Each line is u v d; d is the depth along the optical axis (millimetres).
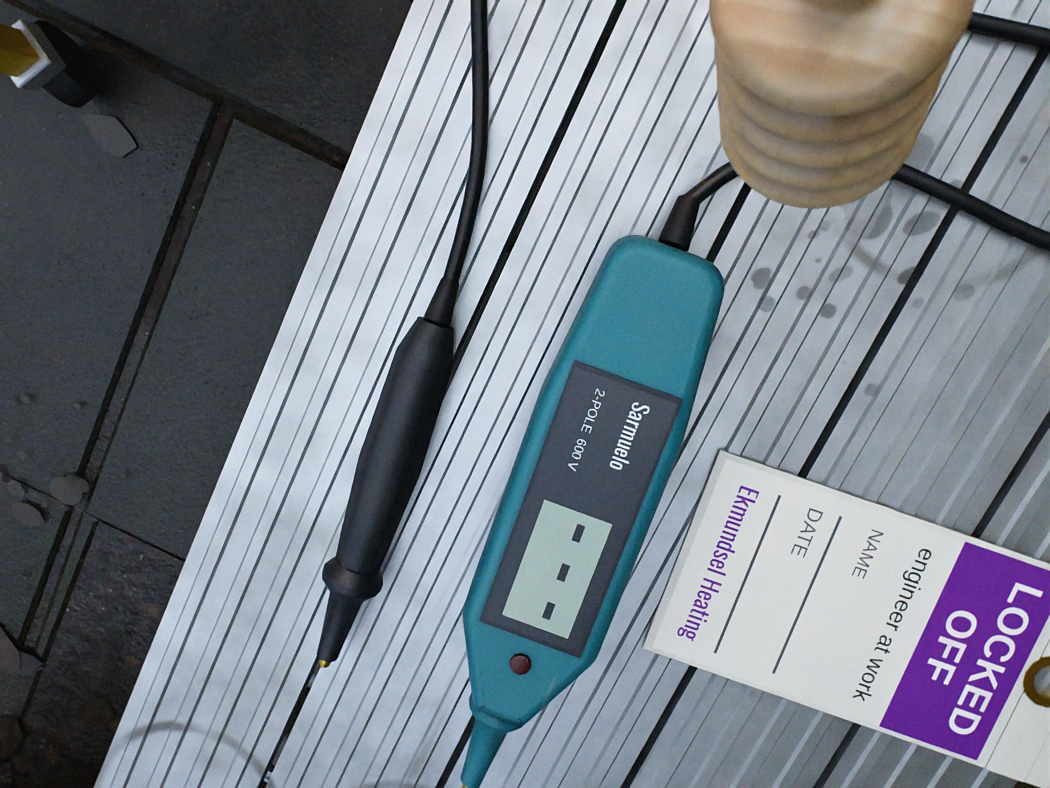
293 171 775
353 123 762
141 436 835
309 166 773
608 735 307
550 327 279
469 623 272
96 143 783
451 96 268
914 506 281
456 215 276
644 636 299
